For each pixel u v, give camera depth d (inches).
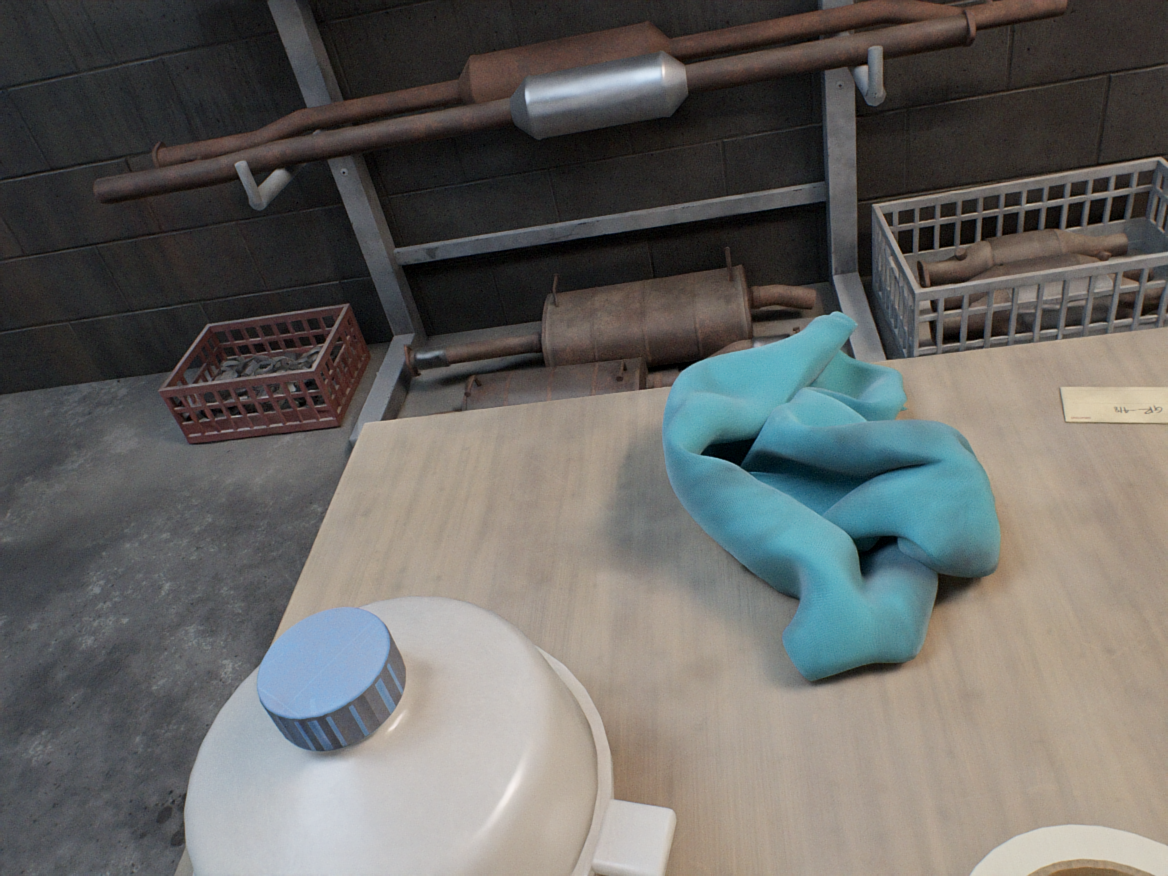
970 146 80.07
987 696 16.92
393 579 22.59
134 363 102.33
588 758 14.29
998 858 13.97
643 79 63.09
